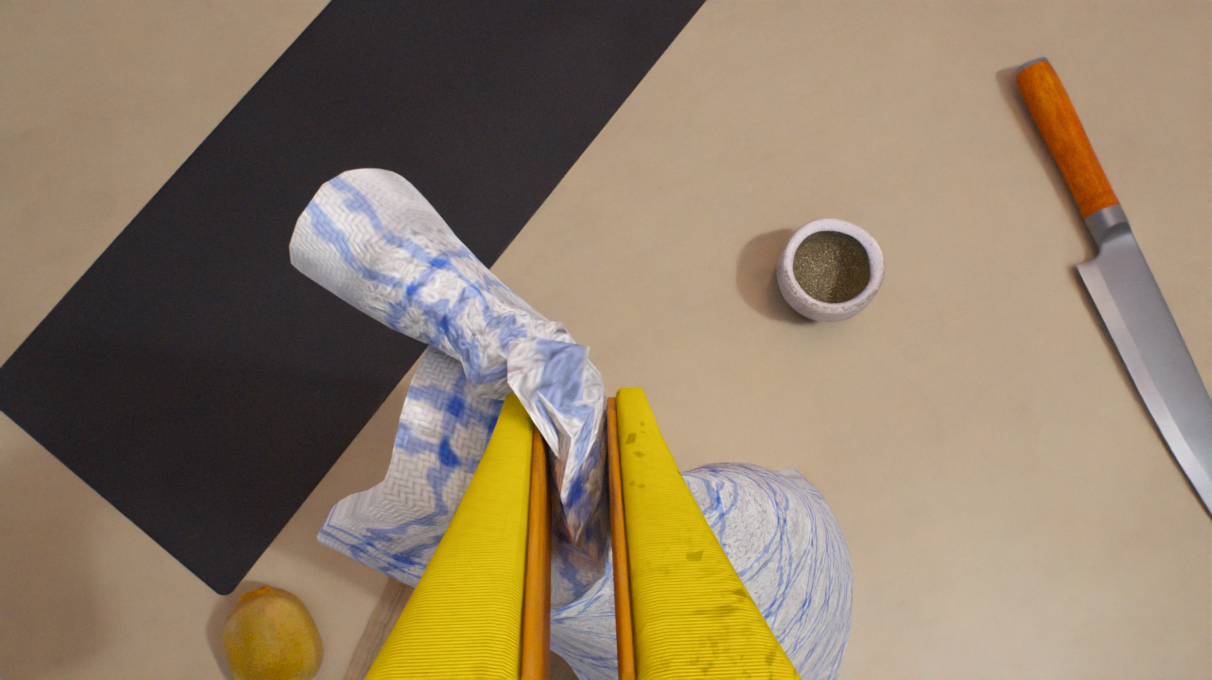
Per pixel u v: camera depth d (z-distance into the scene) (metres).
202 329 0.596
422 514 0.140
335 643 0.545
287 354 0.590
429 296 0.124
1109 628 0.537
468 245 0.606
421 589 0.097
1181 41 0.635
